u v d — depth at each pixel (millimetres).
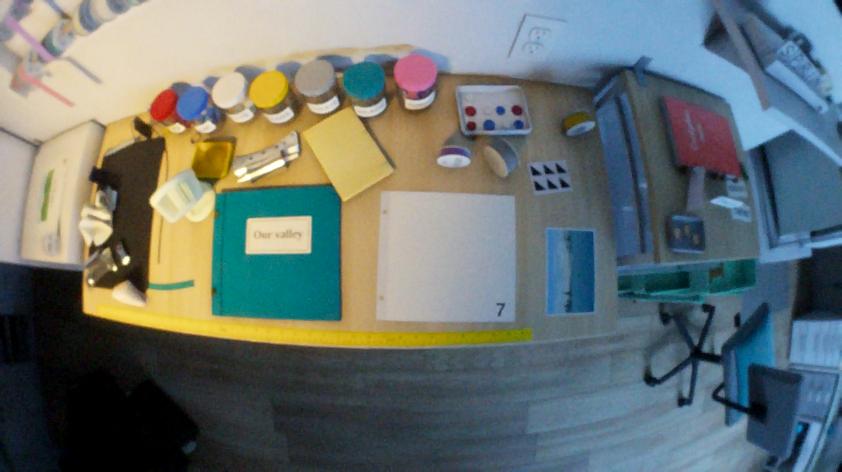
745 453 1224
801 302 1383
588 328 509
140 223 525
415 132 552
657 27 356
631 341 1374
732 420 803
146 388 1222
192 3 315
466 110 552
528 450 1303
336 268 513
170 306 507
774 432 485
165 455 918
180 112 462
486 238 527
